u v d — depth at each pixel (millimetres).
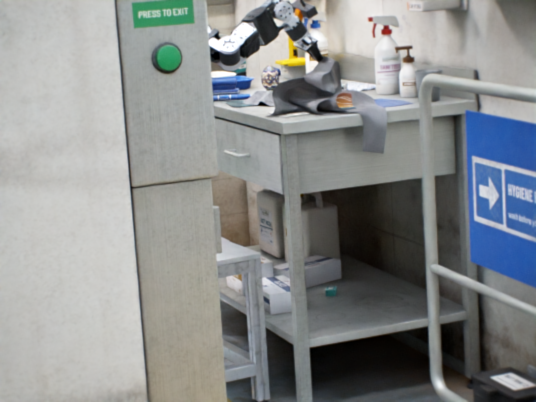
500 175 3192
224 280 4670
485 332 4122
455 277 3467
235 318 5092
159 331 2230
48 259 2132
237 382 4346
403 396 4115
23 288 2124
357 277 4596
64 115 2106
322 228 4686
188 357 2256
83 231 2146
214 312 2261
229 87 4523
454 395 3576
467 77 3996
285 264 4565
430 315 3628
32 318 2137
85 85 2111
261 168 3973
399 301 4262
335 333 3960
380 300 4287
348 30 4750
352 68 4721
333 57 4857
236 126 4125
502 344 4036
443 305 4184
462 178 4020
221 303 5319
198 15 2161
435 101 4009
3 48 2056
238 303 4365
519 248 3150
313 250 4683
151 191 2188
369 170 3935
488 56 3902
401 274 4607
